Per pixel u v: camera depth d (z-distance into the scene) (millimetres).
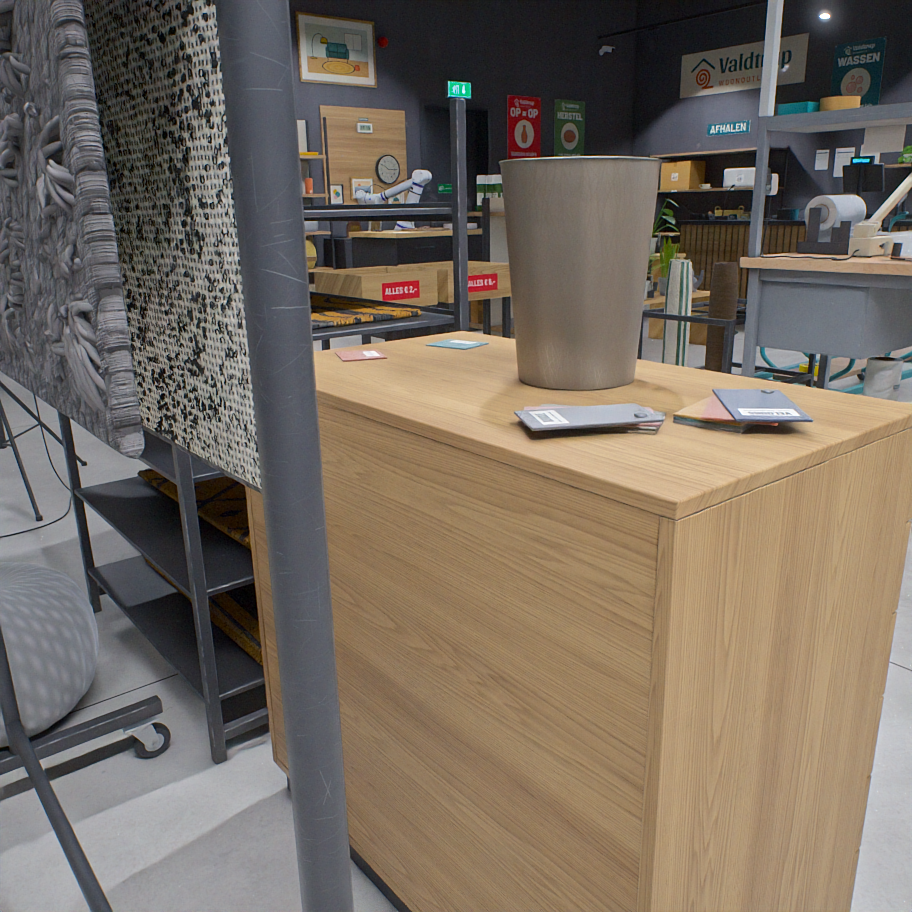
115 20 519
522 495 853
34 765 1398
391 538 1079
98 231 374
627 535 748
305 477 360
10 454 3932
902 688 1916
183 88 463
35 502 3088
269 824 1533
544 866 957
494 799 1011
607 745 828
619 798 830
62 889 1395
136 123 526
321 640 385
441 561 997
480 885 1080
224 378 499
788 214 7330
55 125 372
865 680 1051
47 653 1703
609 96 10775
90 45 563
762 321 3372
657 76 10729
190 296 517
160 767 1696
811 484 839
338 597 1236
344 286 4593
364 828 1332
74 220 384
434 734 1094
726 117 10088
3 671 1491
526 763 943
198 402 539
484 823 1041
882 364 3392
